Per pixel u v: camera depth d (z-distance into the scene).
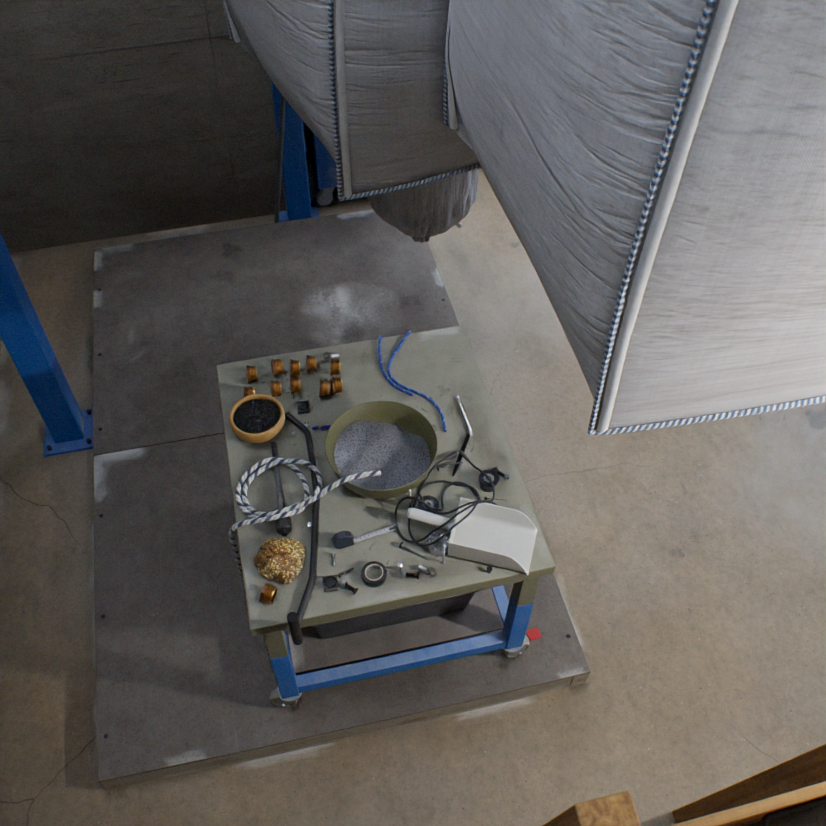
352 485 1.968
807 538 2.765
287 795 2.242
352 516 2.025
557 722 2.377
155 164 3.452
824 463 2.958
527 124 1.339
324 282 3.389
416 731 2.357
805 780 1.534
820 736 2.353
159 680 2.355
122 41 3.038
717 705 2.411
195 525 2.675
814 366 1.421
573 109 1.177
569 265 1.322
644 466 2.941
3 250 2.372
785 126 1.019
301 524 2.009
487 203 3.852
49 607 2.573
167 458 2.837
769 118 1.013
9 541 2.716
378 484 2.028
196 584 2.545
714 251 1.161
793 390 1.475
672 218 1.128
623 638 2.540
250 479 2.073
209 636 2.441
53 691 2.407
